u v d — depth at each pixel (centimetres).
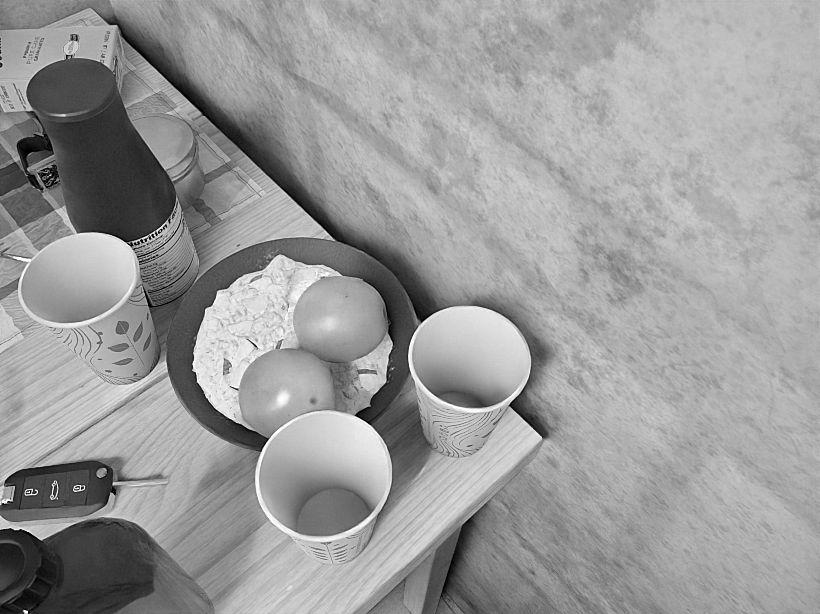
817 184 30.1
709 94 31.7
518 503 78.4
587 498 64.1
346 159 62.8
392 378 53.4
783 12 27.4
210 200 67.4
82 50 71.5
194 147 63.9
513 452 54.4
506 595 102.3
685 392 44.5
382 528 51.0
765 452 41.9
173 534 50.3
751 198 33.0
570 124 39.4
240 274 58.0
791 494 42.2
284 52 60.4
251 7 60.5
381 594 50.1
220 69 74.2
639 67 33.8
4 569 28.3
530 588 92.2
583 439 58.0
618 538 63.9
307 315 49.7
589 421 55.5
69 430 54.4
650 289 41.7
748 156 31.9
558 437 61.3
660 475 52.1
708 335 40.1
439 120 48.7
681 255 38.3
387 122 53.9
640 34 32.8
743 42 29.2
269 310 56.0
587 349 50.1
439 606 128.3
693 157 34.2
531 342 55.4
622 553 65.1
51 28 74.2
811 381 36.2
